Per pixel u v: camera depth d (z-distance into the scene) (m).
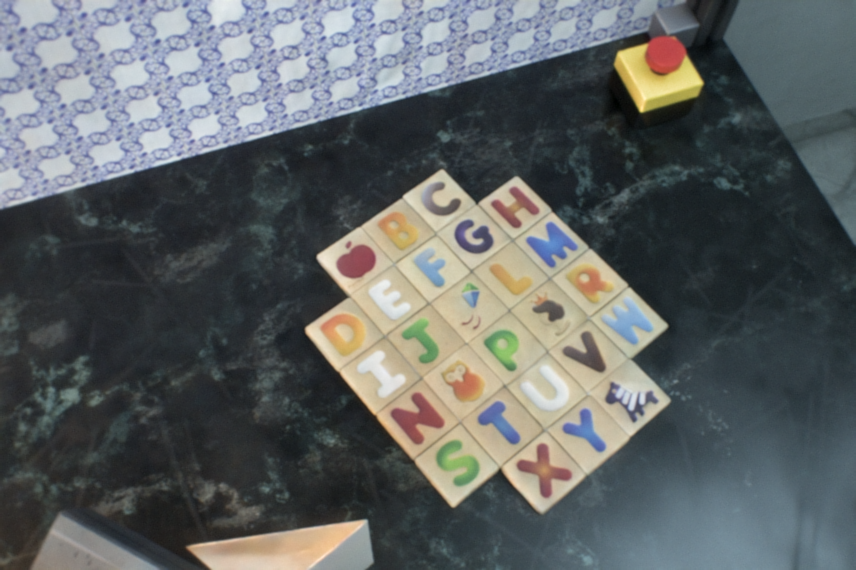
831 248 0.948
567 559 0.805
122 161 0.953
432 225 0.942
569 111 1.019
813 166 1.931
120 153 0.941
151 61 0.847
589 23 1.022
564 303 0.906
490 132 1.004
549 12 0.982
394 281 0.913
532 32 1.002
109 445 0.842
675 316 0.911
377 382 0.865
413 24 0.925
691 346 0.897
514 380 0.870
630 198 0.970
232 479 0.831
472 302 0.905
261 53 0.887
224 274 0.922
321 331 0.887
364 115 1.011
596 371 0.875
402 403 0.857
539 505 0.817
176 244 0.936
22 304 0.903
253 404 0.862
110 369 0.875
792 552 0.812
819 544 0.815
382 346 0.881
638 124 0.998
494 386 0.866
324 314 0.905
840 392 0.879
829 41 1.658
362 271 0.919
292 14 0.857
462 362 0.877
